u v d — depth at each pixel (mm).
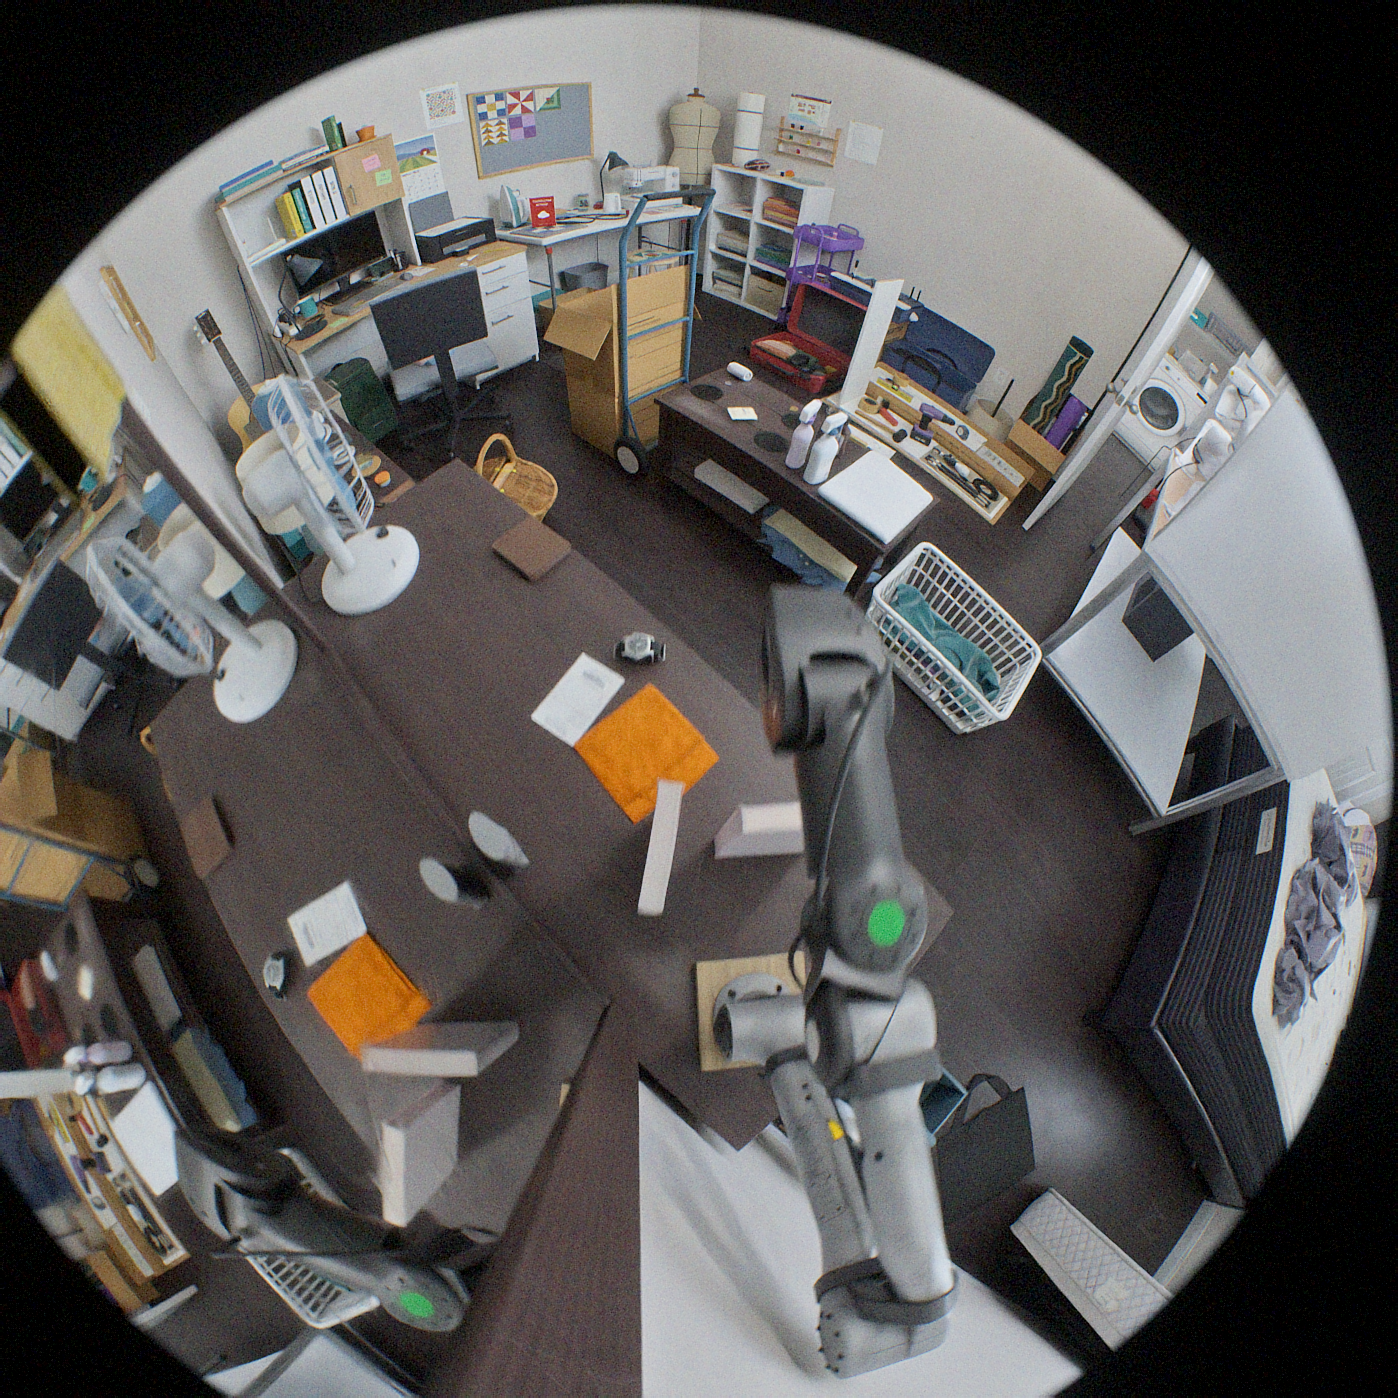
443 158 1229
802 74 902
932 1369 201
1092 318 1226
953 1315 428
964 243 1429
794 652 335
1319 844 666
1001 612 1490
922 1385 164
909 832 1520
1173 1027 882
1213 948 887
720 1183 451
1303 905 591
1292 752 658
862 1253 220
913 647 1599
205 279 1016
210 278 1032
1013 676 1538
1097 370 1436
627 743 724
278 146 646
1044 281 1276
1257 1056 572
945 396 2148
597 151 1600
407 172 1202
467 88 855
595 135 1477
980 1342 327
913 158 1129
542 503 1739
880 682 265
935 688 1550
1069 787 1566
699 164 1748
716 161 1836
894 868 284
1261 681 708
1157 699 1441
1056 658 1475
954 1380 182
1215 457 643
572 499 1933
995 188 993
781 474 1405
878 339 1847
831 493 1338
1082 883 1449
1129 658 1496
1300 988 495
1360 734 372
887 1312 154
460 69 714
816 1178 299
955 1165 1155
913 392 2180
